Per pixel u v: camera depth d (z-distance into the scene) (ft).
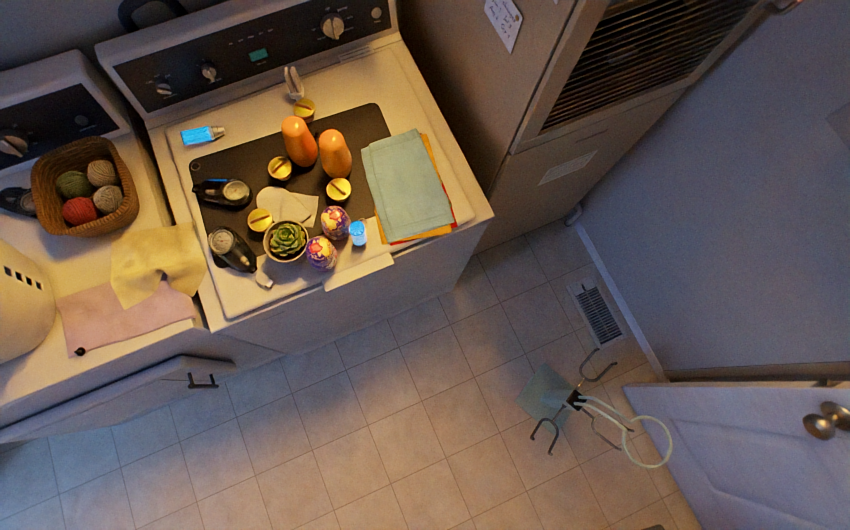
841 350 3.545
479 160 4.086
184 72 3.550
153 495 5.710
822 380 3.223
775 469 3.969
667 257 5.037
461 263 4.818
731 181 3.872
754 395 3.806
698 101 3.870
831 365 3.656
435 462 5.838
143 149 3.787
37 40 3.357
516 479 5.790
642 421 5.898
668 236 4.889
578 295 7.101
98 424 4.541
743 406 3.988
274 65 3.795
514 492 5.749
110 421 4.656
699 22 3.355
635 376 6.141
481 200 3.579
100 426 4.683
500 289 6.451
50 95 3.263
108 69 3.324
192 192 3.489
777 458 3.887
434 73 4.294
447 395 6.062
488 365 6.169
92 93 3.366
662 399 5.204
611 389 6.094
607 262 6.265
